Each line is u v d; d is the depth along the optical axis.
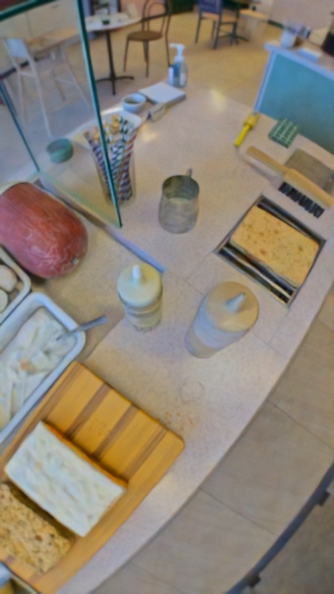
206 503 1.144
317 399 1.329
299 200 0.644
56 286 0.603
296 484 1.170
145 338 0.522
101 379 0.471
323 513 0.917
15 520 0.339
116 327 0.527
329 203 0.577
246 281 0.567
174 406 0.481
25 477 0.369
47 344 0.519
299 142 0.744
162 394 0.488
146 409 0.478
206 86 2.298
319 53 1.062
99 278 0.612
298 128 0.746
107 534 0.365
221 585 0.961
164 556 1.033
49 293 0.597
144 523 0.402
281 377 1.371
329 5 2.589
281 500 1.141
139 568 1.001
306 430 1.272
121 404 0.447
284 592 0.671
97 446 0.421
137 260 0.630
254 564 1.007
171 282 0.562
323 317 1.490
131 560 1.019
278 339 0.527
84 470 0.383
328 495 1.136
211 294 0.302
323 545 0.753
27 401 0.459
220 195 0.644
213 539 1.071
